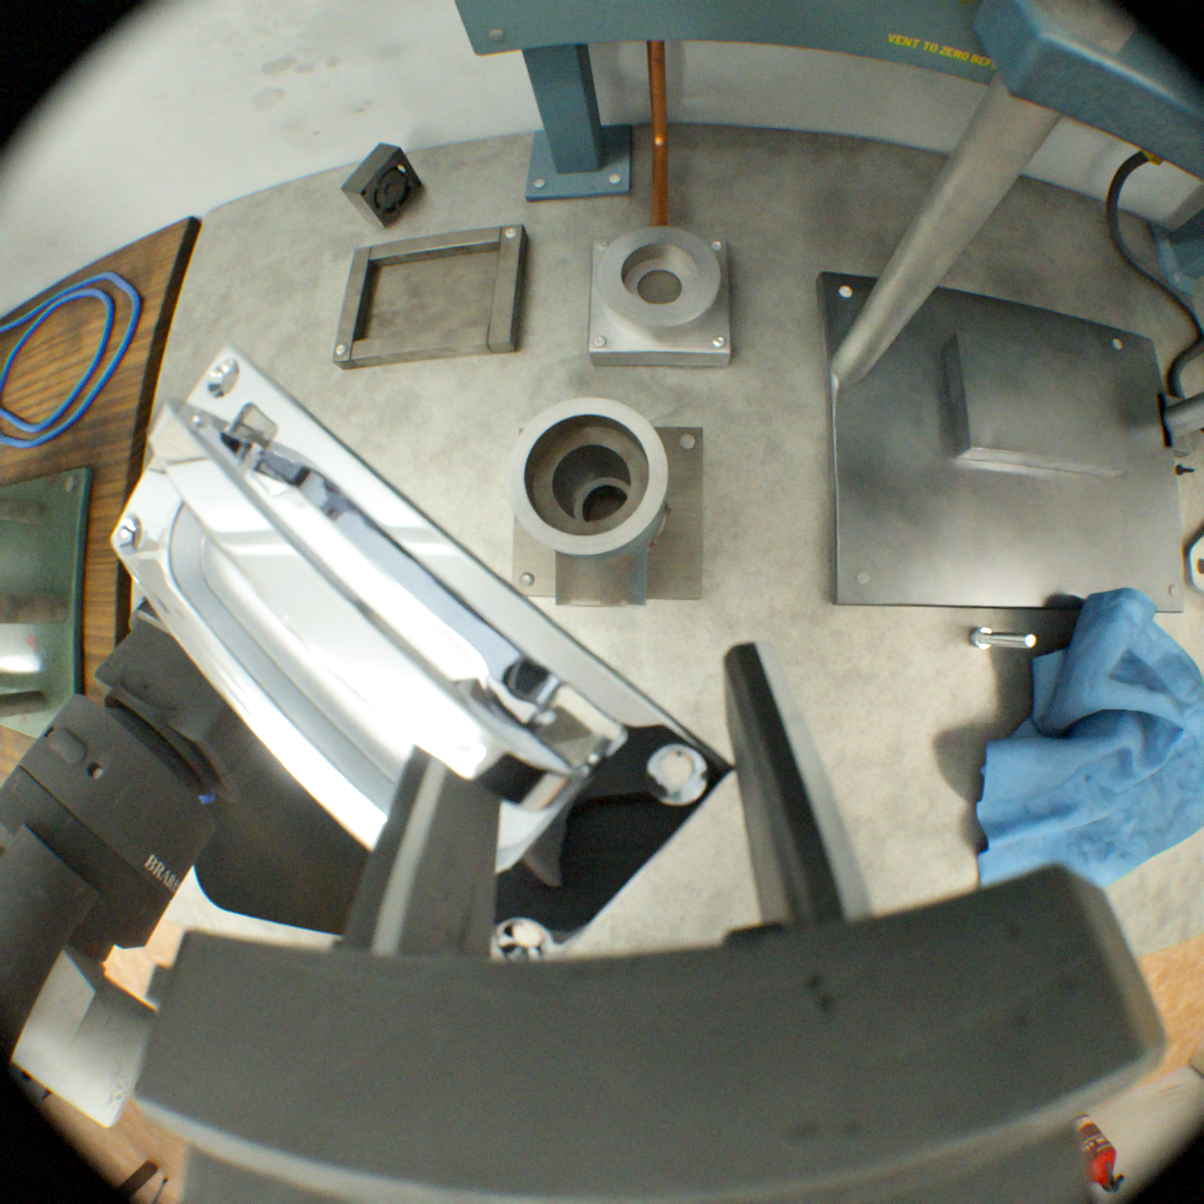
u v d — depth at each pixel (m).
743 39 0.198
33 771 0.139
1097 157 0.268
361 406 0.344
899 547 0.306
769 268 0.328
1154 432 0.294
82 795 0.146
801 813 0.068
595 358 0.322
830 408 0.312
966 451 0.292
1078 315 0.313
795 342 0.327
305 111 0.286
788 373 0.326
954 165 0.135
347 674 0.079
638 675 0.329
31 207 0.256
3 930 0.089
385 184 0.318
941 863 0.313
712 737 0.325
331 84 0.266
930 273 0.189
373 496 0.110
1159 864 0.299
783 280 0.328
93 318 0.371
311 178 0.355
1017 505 0.302
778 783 0.073
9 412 0.380
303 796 0.338
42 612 0.321
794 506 0.325
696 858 0.324
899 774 0.317
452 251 0.332
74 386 0.370
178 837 0.177
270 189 0.358
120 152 0.253
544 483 0.245
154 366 0.372
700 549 0.301
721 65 0.277
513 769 0.077
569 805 0.106
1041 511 0.300
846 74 0.269
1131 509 0.295
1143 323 0.308
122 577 0.365
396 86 0.282
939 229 0.163
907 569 0.306
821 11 0.171
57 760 0.146
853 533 0.308
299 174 0.356
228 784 0.212
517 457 0.230
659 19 0.188
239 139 0.294
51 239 0.313
